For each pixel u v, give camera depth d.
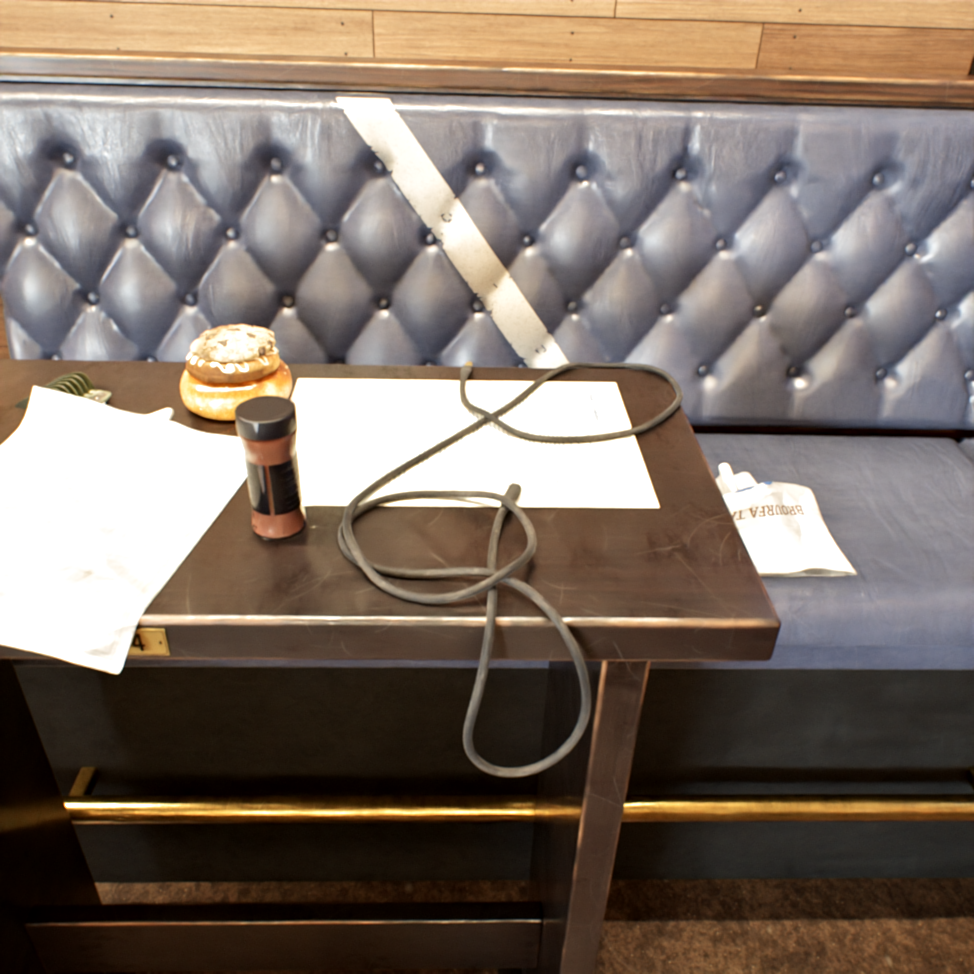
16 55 1.198
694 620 0.601
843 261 1.332
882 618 1.121
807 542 1.181
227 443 0.782
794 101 1.281
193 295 1.348
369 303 1.346
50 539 0.639
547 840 1.098
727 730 1.352
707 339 1.376
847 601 1.113
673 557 0.661
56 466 0.741
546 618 0.598
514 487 0.717
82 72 1.212
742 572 0.647
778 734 1.360
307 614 0.593
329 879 1.541
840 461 1.394
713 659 0.618
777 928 1.496
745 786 1.428
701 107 1.237
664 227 1.296
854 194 1.285
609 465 0.772
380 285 1.332
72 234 1.272
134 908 1.139
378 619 0.593
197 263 1.305
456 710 1.312
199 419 0.822
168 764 1.363
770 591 1.113
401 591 0.607
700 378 1.426
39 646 0.569
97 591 0.597
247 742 1.339
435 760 1.373
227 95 1.209
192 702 1.289
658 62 2.357
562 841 0.946
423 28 2.298
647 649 0.611
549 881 1.069
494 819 1.316
